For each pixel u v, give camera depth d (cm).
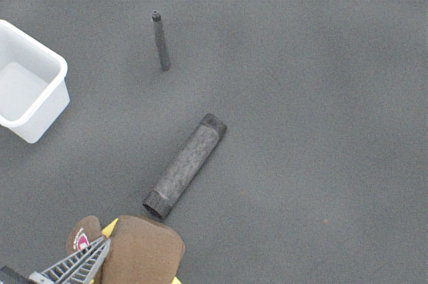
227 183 94.7
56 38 107.6
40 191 94.9
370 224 91.2
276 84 102.2
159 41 96.0
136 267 82.1
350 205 92.6
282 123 99.0
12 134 99.4
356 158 96.0
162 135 98.6
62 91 97.0
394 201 92.6
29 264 89.8
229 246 90.4
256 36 106.5
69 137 98.9
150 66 104.4
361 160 95.8
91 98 102.0
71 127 99.7
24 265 89.7
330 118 99.2
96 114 100.6
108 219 92.6
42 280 66.2
